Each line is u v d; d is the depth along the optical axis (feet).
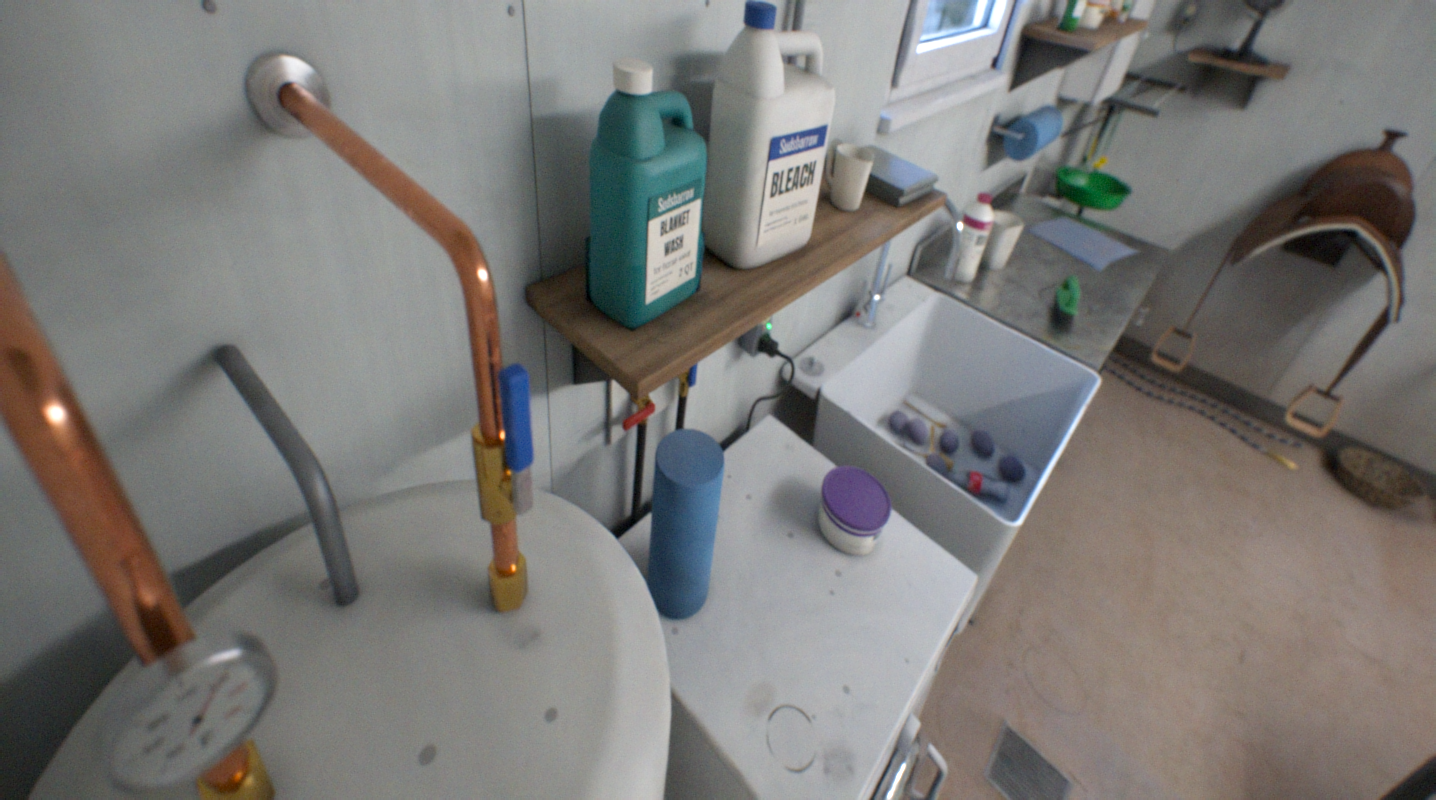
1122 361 12.155
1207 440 10.628
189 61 1.678
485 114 2.297
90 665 2.060
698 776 3.253
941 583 3.913
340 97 1.942
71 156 1.597
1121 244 7.973
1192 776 6.450
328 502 1.689
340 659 1.743
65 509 1.011
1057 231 8.061
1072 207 12.131
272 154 1.871
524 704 1.709
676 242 2.554
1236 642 7.718
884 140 5.007
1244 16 9.958
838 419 4.851
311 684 1.692
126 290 1.759
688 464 3.084
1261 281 10.710
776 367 5.062
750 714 3.146
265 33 1.764
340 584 1.814
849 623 3.604
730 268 3.101
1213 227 10.886
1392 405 10.215
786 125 2.818
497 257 2.560
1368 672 7.723
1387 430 10.337
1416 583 8.909
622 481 3.912
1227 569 8.558
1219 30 10.169
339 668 1.725
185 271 1.831
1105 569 8.221
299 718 1.632
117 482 1.056
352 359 2.270
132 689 1.096
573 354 3.093
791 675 3.324
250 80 1.765
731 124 2.805
